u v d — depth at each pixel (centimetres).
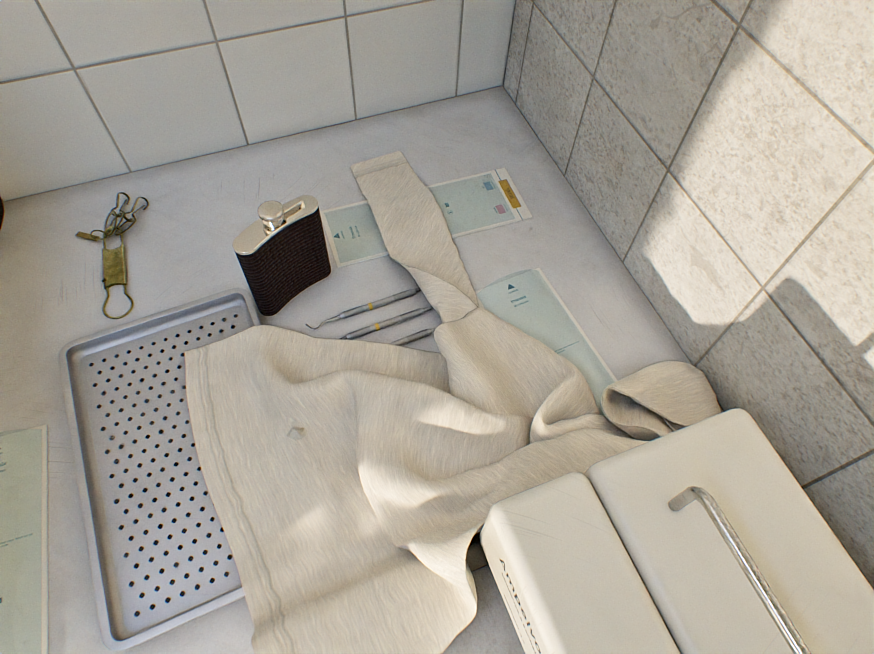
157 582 52.1
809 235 46.0
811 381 50.1
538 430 55.0
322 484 54.9
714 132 51.9
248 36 68.2
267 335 62.8
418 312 66.6
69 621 50.5
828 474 51.5
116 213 70.6
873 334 43.4
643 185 63.5
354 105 81.2
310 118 80.3
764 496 39.1
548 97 76.7
